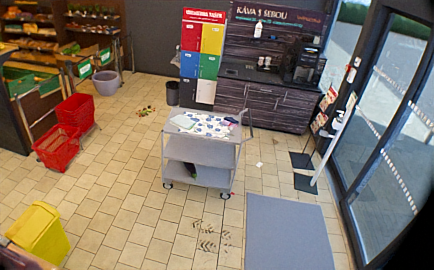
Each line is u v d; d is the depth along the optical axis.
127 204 2.364
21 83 2.572
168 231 2.141
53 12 4.504
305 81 3.217
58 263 1.719
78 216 2.175
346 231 2.177
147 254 1.927
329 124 3.102
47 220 1.571
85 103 2.942
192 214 2.325
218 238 2.111
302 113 3.363
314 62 3.050
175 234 2.120
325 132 2.413
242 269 1.859
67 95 3.134
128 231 2.102
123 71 5.336
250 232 2.171
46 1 4.552
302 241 2.094
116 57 4.317
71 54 4.578
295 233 2.171
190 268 1.849
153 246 1.997
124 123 3.598
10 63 5.346
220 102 3.572
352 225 2.122
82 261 1.798
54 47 4.984
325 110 2.561
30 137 2.559
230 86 3.400
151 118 3.769
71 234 2.000
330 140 3.103
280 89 3.255
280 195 2.596
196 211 2.359
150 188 2.572
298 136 3.616
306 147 3.386
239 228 2.214
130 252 1.926
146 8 4.567
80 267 1.750
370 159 2.092
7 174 2.493
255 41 3.579
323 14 3.162
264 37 3.463
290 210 2.413
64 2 4.758
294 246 2.049
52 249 1.621
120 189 2.523
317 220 2.300
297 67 3.141
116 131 3.412
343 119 2.232
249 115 2.245
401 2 1.822
